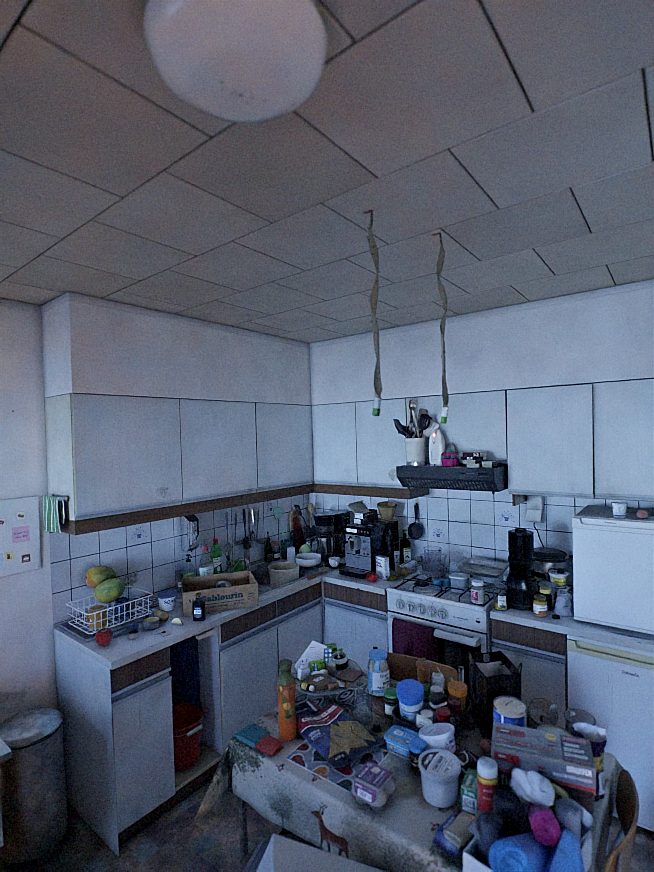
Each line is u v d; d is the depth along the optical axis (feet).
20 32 2.460
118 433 7.426
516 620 7.511
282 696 5.072
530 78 2.912
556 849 3.234
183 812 7.221
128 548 8.625
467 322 8.820
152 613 8.055
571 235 5.345
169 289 6.900
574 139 3.546
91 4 2.317
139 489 7.700
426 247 5.604
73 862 6.353
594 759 4.089
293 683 5.111
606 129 3.429
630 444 7.236
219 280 6.578
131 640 7.022
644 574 6.611
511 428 8.366
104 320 7.266
